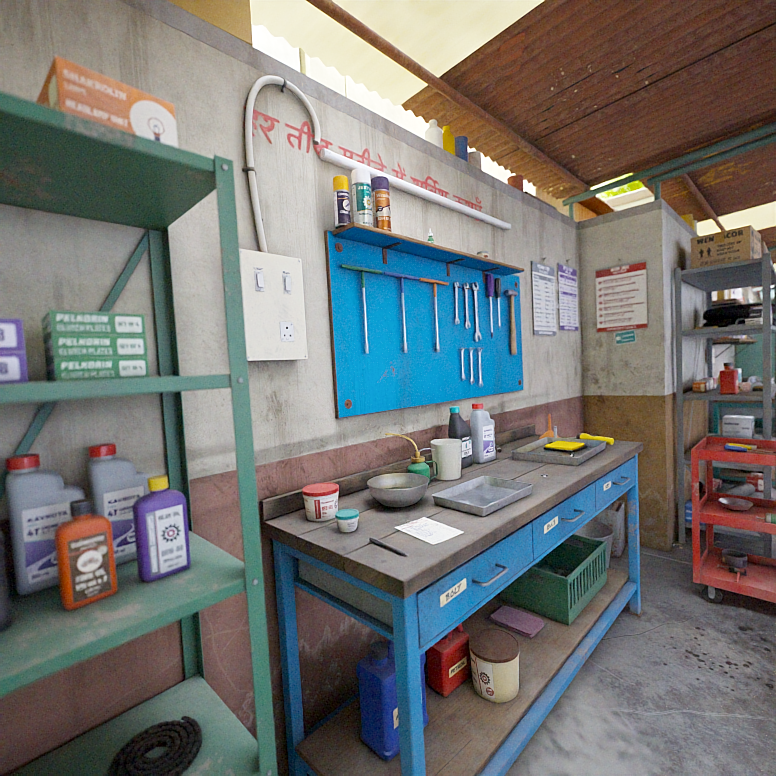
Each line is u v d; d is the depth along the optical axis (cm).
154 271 102.5
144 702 100.7
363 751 120.6
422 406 175.6
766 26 163.2
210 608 113.4
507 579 116.6
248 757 84.6
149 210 90.2
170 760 83.2
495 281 210.8
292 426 131.4
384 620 99.5
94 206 86.7
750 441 226.7
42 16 88.5
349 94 182.7
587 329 294.5
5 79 84.4
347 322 144.7
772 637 185.4
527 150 229.6
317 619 138.2
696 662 173.0
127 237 99.6
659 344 265.2
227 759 84.4
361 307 149.3
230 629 117.4
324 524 117.0
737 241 259.4
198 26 111.1
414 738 88.8
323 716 139.9
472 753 118.1
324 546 102.2
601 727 145.0
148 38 102.7
